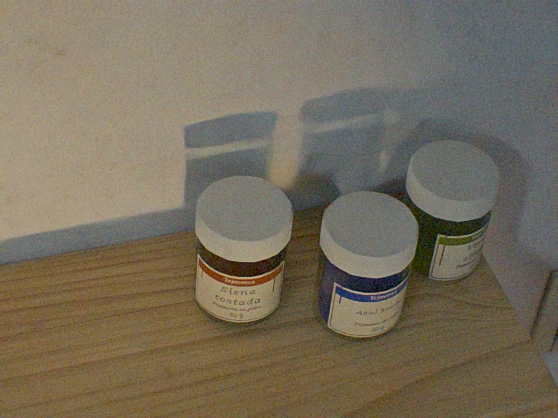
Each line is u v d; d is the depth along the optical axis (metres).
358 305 0.689
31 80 0.653
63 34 0.641
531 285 0.907
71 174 0.704
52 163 0.695
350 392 0.691
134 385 0.683
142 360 0.694
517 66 0.757
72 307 0.714
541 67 0.764
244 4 0.664
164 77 0.680
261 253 0.673
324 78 0.716
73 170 0.703
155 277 0.733
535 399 0.698
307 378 0.695
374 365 0.705
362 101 0.737
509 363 0.713
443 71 0.741
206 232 0.671
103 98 0.676
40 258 0.735
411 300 0.737
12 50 0.637
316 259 0.752
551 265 0.898
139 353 0.697
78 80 0.663
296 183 0.764
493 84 0.761
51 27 0.636
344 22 0.693
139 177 0.722
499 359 0.714
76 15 0.636
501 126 0.787
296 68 0.704
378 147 0.766
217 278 0.687
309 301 0.731
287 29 0.684
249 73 0.696
